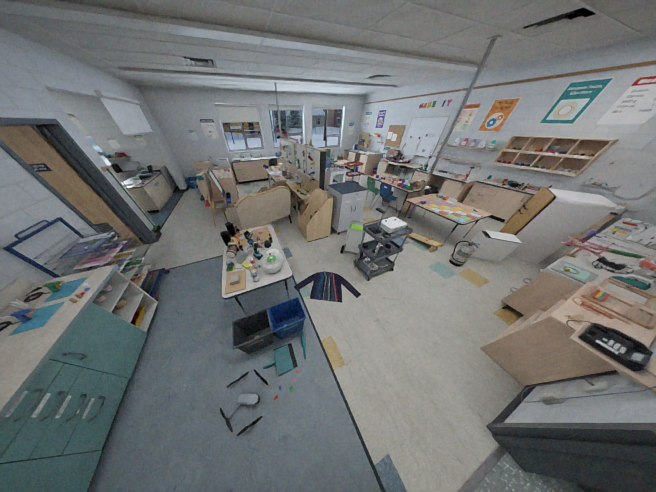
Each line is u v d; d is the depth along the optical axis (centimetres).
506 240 244.4
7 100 162.3
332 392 143.9
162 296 227.2
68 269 173.3
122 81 370.6
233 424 129.6
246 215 291.2
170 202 500.0
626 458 70.9
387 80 434.6
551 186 312.7
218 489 106.7
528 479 107.8
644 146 237.3
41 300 129.3
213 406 138.1
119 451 119.8
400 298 218.4
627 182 253.9
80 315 121.2
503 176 373.1
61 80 225.0
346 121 705.3
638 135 238.8
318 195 300.0
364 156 670.2
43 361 97.1
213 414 134.3
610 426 74.7
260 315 171.3
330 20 170.1
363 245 236.6
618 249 184.2
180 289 236.3
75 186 236.9
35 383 93.3
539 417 106.0
